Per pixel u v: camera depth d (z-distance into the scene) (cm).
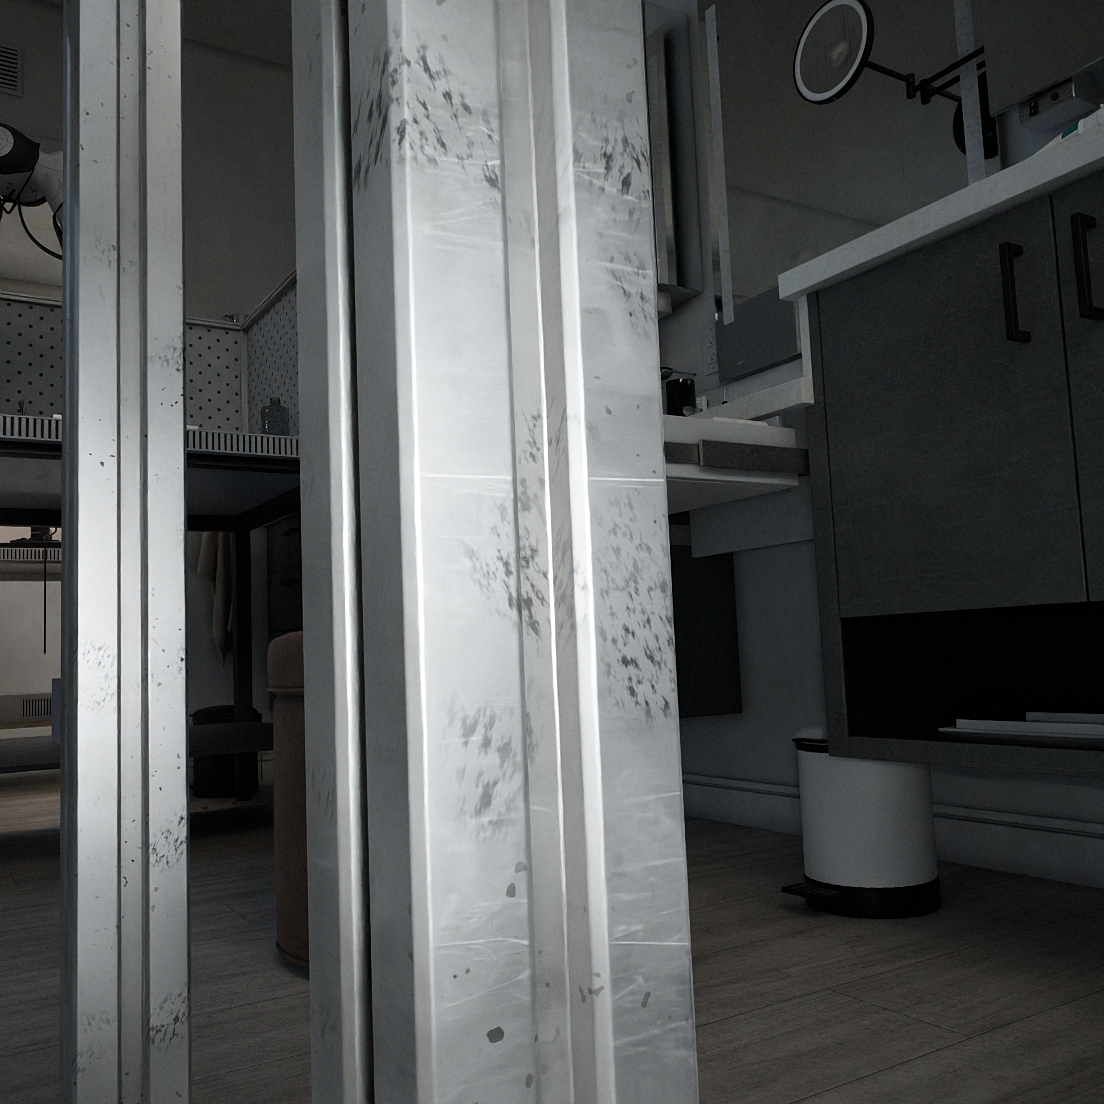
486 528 12.6
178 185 40.6
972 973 123.0
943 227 120.6
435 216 12.7
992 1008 111.2
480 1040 11.8
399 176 12.5
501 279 13.1
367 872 13.8
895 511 128.2
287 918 134.4
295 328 287.6
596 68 14.2
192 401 318.3
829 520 137.4
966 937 137.8
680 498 149.0
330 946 14.0
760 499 210.6
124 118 40.5
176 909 37.8
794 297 142.8
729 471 135.6
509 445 12.9
